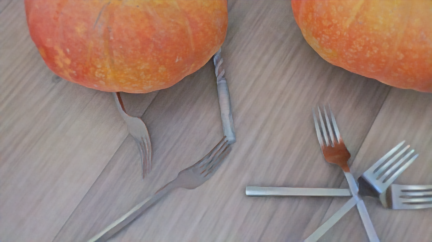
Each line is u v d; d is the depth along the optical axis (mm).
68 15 399
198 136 491
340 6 408
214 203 466
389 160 482
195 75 516
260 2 550
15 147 486
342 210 445
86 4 397
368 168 479
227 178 475
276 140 490
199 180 466
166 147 487
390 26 396
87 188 471
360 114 500
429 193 463
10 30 536
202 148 487
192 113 500
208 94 508
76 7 398
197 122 497
